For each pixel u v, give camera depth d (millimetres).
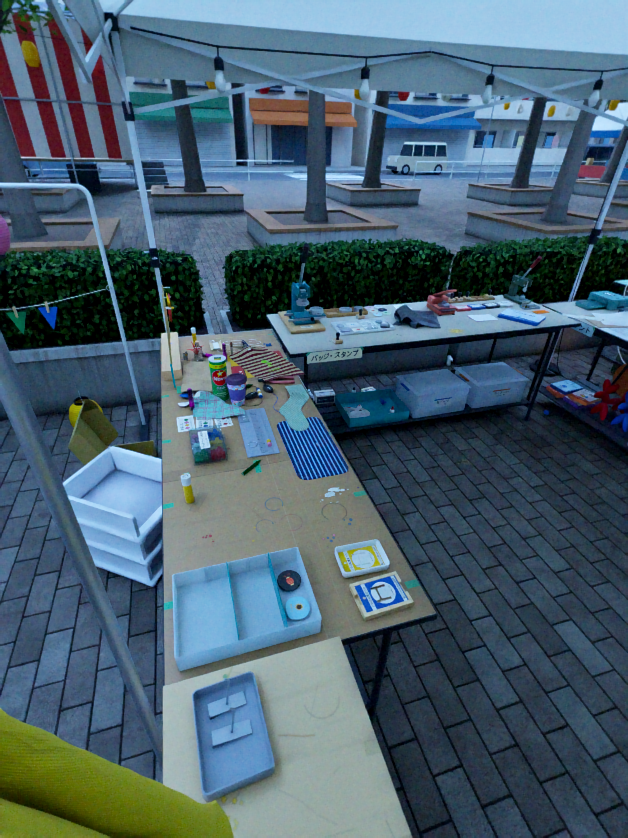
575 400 2889
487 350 3696
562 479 2445
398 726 1402
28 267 2509
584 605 1785
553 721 1426
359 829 623
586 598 1809
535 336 3764
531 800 1257
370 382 3386
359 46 2101
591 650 1626
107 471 1977
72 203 11045
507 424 2913
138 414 2936
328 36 2048
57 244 5451
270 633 875
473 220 8644
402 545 2023
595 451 2674
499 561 1960
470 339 2451
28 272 2490
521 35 2198
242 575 1043
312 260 2913
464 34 2145
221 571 1026
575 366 3697
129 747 1344
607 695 1499
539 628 1693
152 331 2860
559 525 2150
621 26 2226
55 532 2055
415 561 1948
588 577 1897
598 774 1312
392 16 1973
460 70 2278
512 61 2327
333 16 1939
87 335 2761
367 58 2136
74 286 2592
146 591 1797
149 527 1701
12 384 396
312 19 1945
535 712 1446
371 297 3183
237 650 874
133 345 2813
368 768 682
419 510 2218
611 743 1379
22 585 1814
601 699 1486
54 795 242
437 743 1366
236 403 1694
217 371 1654
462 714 1435
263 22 1937
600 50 2409
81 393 2895
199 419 1617
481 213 8530
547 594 1821
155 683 1501
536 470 2508
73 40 649
